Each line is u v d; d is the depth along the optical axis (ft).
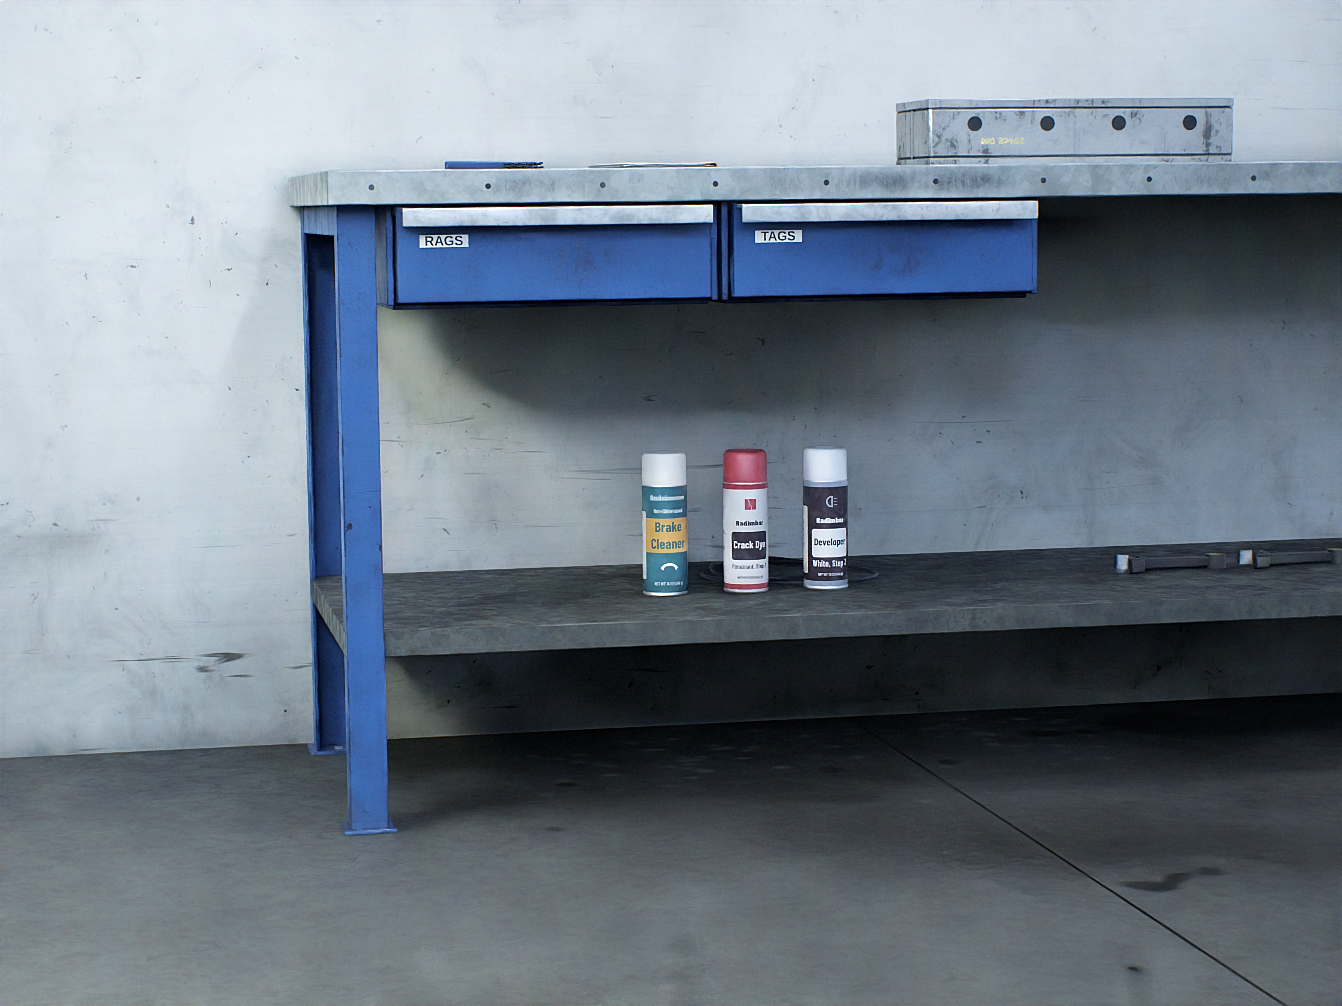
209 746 14.553
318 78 14.327
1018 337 15.203
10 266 14.117
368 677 12.453
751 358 14.921
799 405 14.998
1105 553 14.919
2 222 14.088
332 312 14.287
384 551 14.634
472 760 14.138
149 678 14.458
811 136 14.866
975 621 13.011
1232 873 11.578
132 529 14.366
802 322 14.956
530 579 14.156
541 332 14.684
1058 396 15.281
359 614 12.417
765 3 14.747
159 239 14.249
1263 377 15.506
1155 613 13.183
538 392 14.712
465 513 14.699
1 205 14.079
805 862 11.862
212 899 11.348
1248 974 10.068
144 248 14.239
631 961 10.341
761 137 14.813
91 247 14.187
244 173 14.301
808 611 12.928
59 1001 9.907
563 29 14.550
